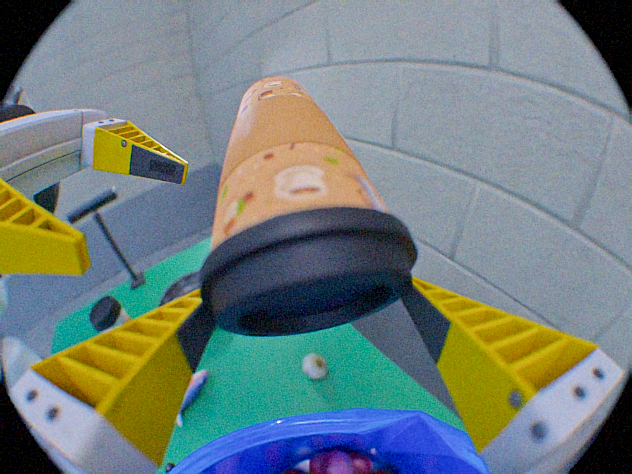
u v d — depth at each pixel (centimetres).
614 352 14.0
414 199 48.6
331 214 5.3
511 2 12.1
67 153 7.8
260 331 9.1
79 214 39.0
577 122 14.8
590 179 16.3
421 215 48.9
